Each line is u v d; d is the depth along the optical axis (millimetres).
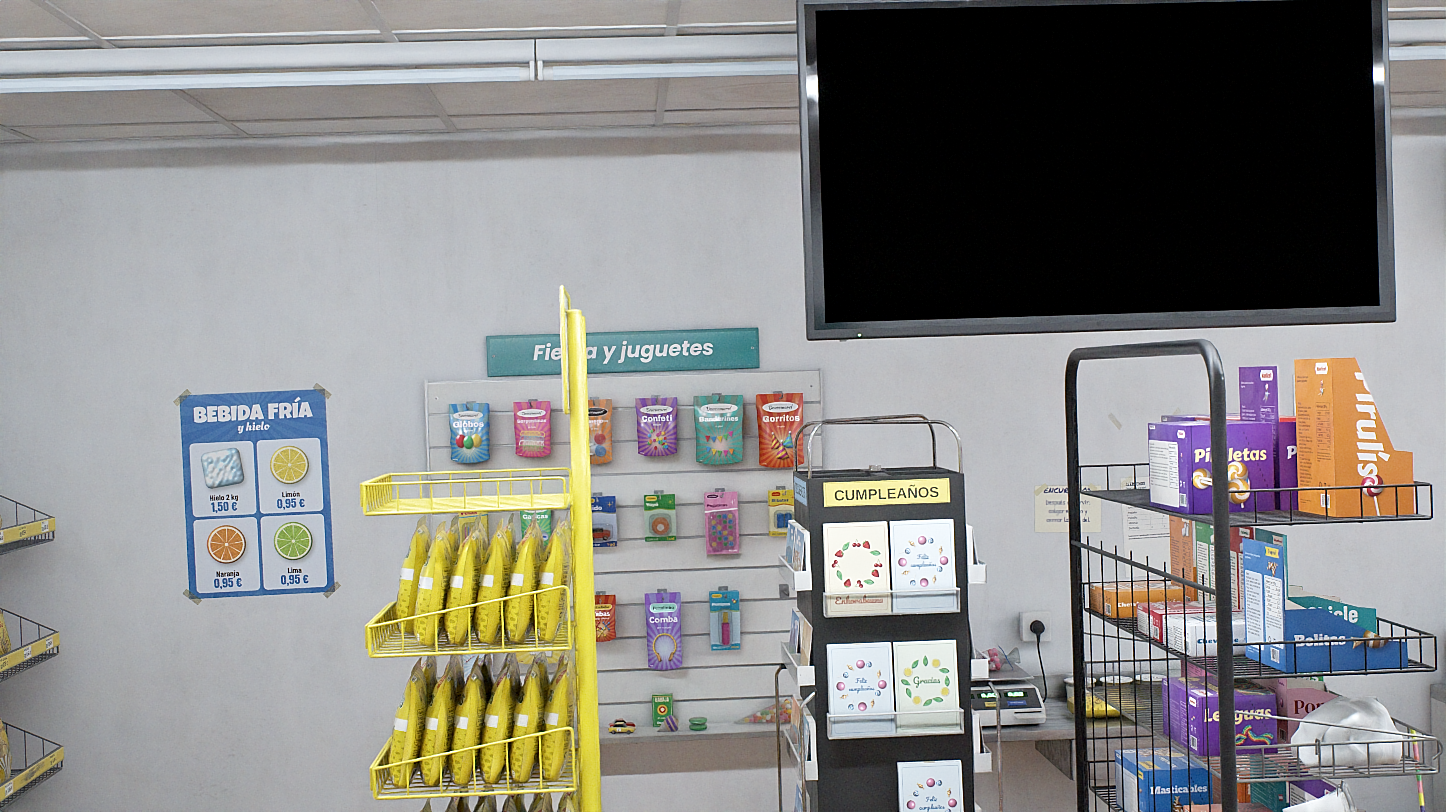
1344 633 2865
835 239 3437
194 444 5251
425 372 5285
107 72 3901
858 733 3401
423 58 3900
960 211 3449
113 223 5233
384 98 4671
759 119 5268
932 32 3443
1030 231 3457
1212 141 3474
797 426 5234
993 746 5387
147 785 5255
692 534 5314
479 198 5288
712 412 5217
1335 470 2889
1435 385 5447
